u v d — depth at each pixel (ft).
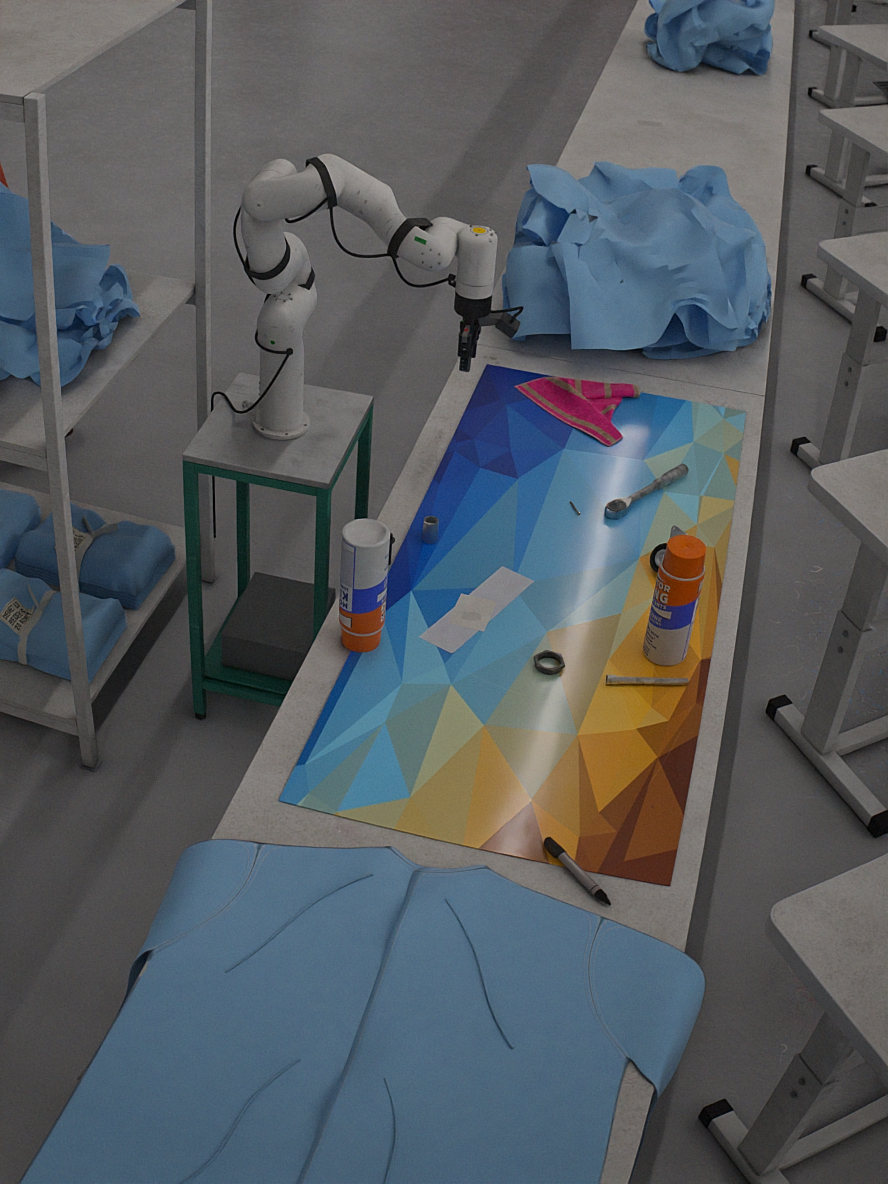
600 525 9.527
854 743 10.884
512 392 11.022
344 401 10.626
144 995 5.872
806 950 6.286
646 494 9.807
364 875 6.654
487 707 7.881
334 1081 5.514
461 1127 5.309
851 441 14.300
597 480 10.009
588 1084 5.551
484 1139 5.247
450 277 9.411
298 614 11.053
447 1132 5.279
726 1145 7.380
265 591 11.279
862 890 6.644
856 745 10.906
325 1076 5.532
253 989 5.979
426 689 7.990
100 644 10.713
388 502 9.641
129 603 11.399
